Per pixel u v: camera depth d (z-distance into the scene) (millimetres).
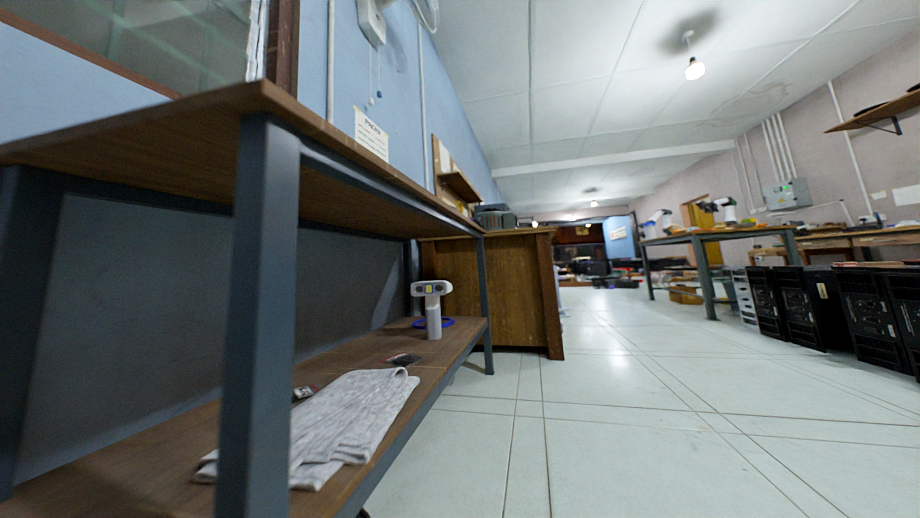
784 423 643
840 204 2787
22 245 277
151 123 220
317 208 539
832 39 2214
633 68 2446
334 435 305
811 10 1937
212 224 485
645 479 499
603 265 6269
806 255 2792
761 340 1251
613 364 1048
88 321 340
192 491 256
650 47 2210
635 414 708
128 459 306
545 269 1175
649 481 494
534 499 468
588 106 3020
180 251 436
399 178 386
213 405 425
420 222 763
